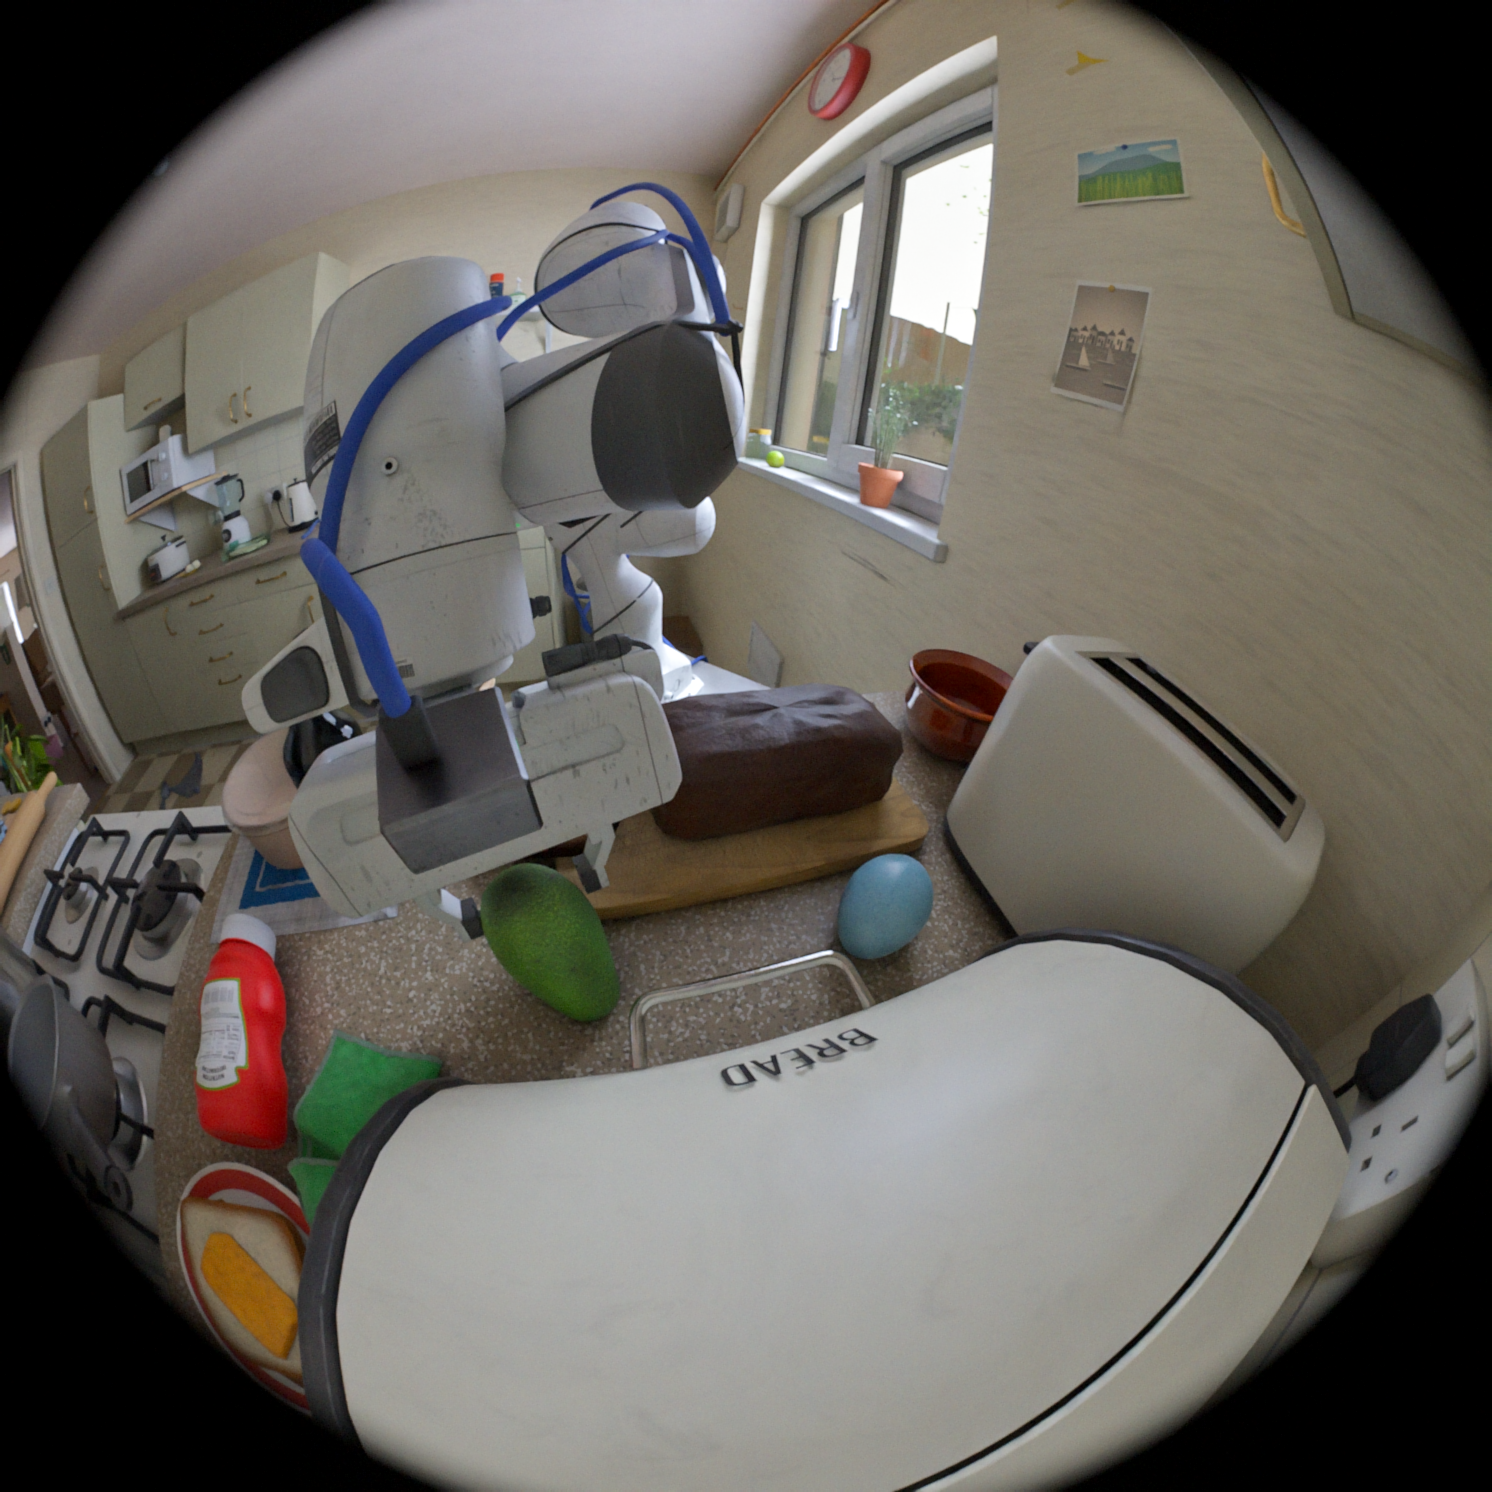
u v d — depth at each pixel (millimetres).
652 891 291
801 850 333
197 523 1101
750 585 1382
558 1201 74
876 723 344
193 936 166
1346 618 137
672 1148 98
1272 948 195
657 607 691
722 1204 77
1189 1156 53
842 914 274
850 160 554
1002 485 465
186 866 240
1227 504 219
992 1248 53
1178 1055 86
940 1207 68
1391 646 100
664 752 235
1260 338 120
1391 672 102
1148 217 138
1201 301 152
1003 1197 65
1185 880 165
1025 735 279
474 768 106
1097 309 256
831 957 228
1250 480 191
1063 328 306
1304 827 136
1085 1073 96
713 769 292
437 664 138
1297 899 111
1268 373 131
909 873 272
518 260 1163
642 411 158
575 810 216
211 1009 111
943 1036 139
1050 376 349
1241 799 151
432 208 809
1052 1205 58
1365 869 120
